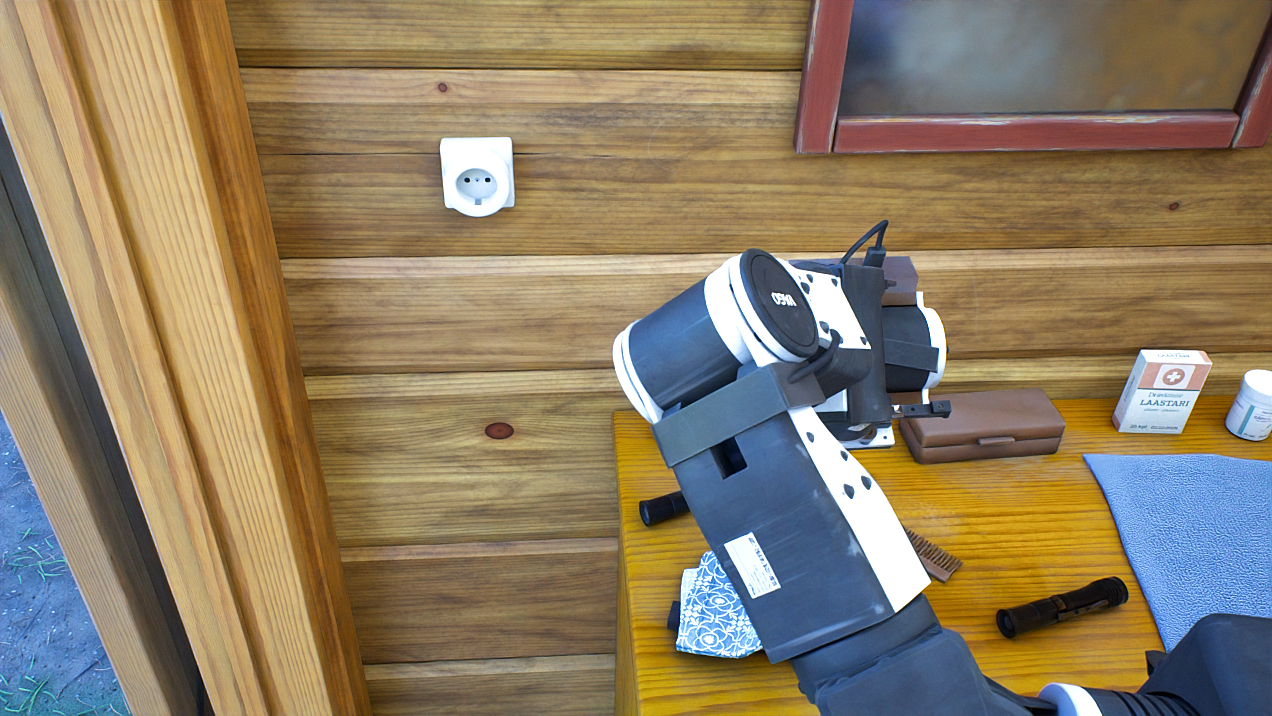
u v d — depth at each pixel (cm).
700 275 112.4
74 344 117.3
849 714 42.6
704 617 94.8
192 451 107.0
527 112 99.9
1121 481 113.4
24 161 87.5
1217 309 120.0
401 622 142.7
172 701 134.0
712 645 92.3
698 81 99.9
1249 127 103.4
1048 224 111.5
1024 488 112.9
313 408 119.5
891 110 100.9
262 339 103.5
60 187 89.1
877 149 102.0
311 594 125.2
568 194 105.4
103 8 80.6
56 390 105.8
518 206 105.8
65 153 86.1
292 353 111.4
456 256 110.0
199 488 109.0
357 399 119.1
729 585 99.0
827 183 106.7
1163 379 116.0
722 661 94.1
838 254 113.0
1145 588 101.4
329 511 127.5
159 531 113.8
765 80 100.3
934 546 105.8
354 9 93.2
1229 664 43.4
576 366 119.4
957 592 101.1
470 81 98.3
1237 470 115.2
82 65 83.1
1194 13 97.3
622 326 115.7
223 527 114.1
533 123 100.6
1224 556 105.1
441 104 98.8
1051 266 114.9
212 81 87.8
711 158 104.1
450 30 94.9
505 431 123.5
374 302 111.5
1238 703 42.1
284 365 108.0
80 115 84.2
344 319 112.6
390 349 115.3
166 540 114.7
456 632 144.8
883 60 97.9
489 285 111.3
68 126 84.7
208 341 99.5
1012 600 100.5
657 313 50.0
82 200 88.7
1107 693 45.6
